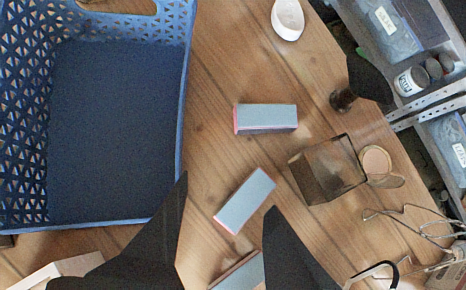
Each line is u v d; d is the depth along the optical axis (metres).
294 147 0.409
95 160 0.235
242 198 0.343
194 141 0.318
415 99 1.097
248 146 0.366
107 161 0.245
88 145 0.227
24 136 0.153
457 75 1.157
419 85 0.968
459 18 0.662
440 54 1.037
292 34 0.357
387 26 0.857
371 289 0.511
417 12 0.813
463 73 1.131
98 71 0.219
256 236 0.383
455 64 1.138
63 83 0.194
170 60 0.276
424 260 0.590
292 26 0.354
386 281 0.531
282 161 0.399
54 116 0.194
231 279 0.338
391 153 0.524
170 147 0.295
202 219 0.334
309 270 0.120
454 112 0.941
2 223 0.129
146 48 0.252
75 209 0.224
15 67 0.125
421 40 0.832
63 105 0.199
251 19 0.340
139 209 0.277
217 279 0.344
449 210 1.706
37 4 0.126
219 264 0.351
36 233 0.197
